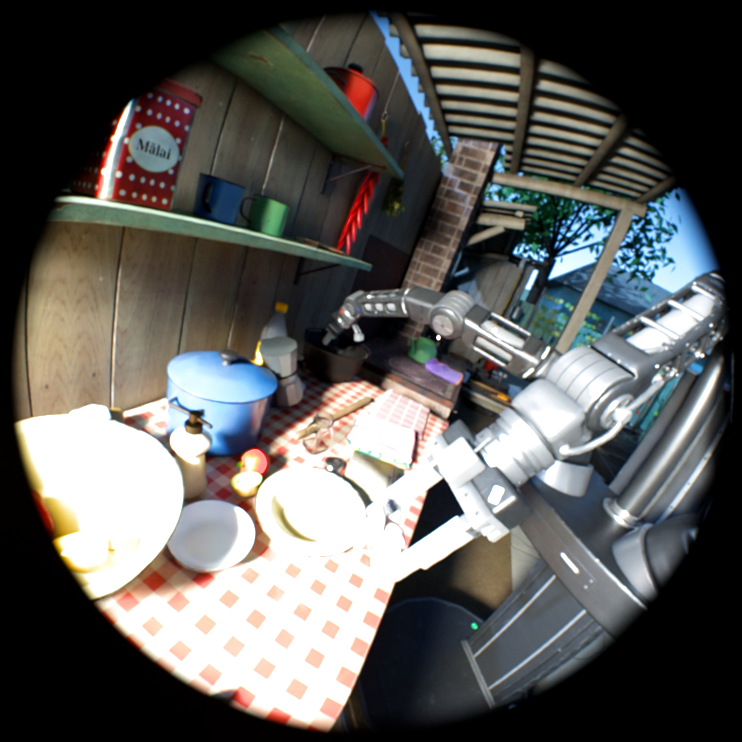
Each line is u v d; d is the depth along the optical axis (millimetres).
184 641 344
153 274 621
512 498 256
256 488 594
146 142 344
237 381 658
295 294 1156
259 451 653
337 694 351
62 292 464
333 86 533
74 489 458
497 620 857
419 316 773
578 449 270
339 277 1415
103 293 539
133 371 673
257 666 353
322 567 527
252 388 670
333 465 767
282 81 536
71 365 531
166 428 665
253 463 629
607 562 419
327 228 1152
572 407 267
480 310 703
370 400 1167
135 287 595
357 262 991
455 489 296
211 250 733
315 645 405
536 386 297
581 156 1720
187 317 757
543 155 1835
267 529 516
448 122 1804
